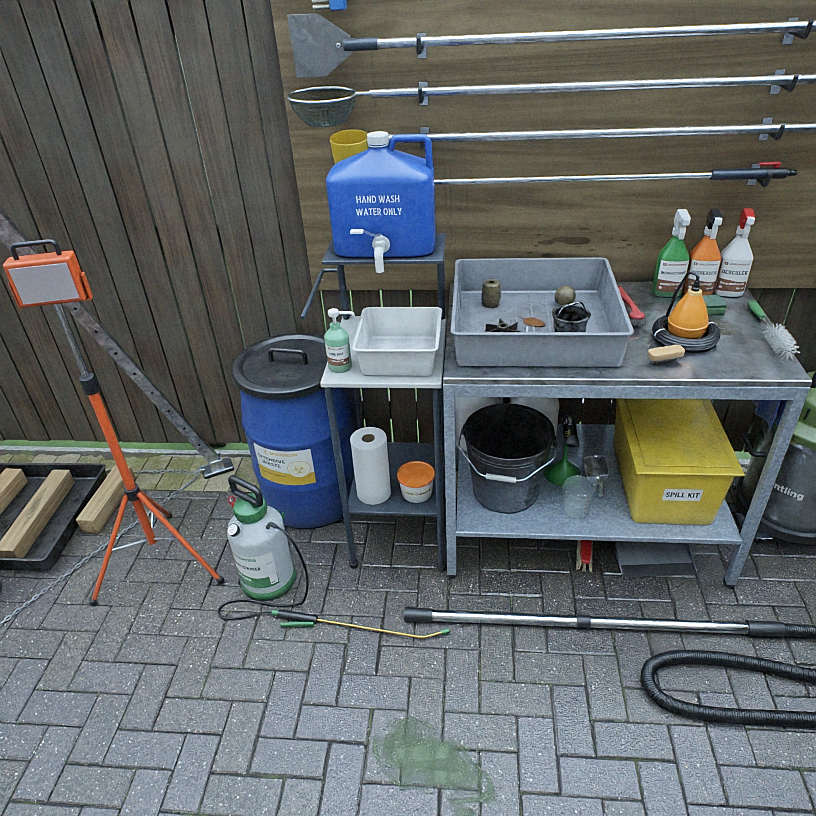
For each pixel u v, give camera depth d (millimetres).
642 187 1996
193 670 2006
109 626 2146
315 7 1708
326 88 1892
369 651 2028
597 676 1928
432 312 1944
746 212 1891
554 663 1967
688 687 1889
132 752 1814
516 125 1922
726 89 1822
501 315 2004
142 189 2156
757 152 1911
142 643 2088
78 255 2317
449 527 2091
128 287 2375
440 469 1991
